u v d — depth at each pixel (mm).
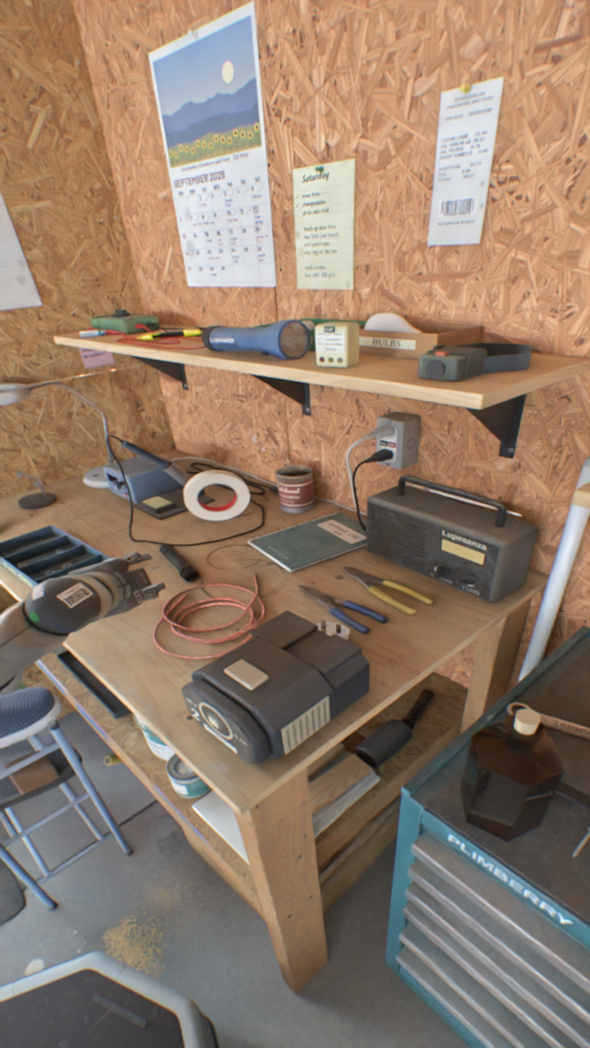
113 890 1277
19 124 1044
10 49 990
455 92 654
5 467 1305
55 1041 855
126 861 1337
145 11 913
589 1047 553
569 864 546
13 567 961
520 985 599
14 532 1152
